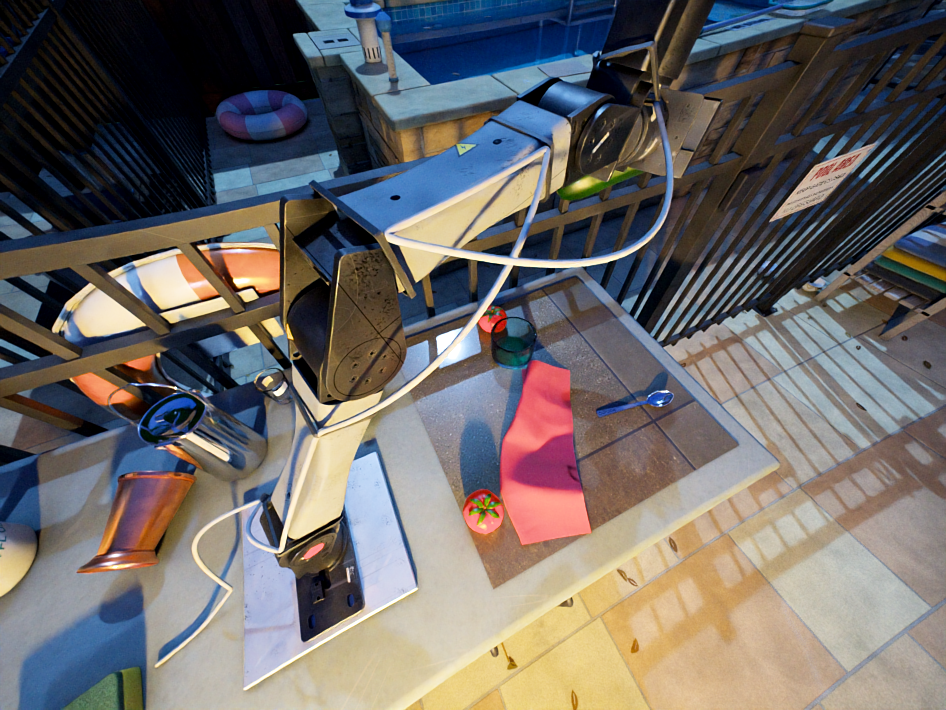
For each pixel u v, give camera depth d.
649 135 0.329
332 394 0.239
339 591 0.444
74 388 0.921
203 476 0.553
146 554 0.459
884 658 1.151
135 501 0.467
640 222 2.530
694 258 1.152
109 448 0.584
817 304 2.022
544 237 2.374
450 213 0.221
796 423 1.596
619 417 0.598
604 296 0.773
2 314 0.460
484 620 0.440
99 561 0.434
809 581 1.255
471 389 0.636
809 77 0.753
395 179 0.234
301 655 0.420
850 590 1.244
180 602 0.460
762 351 1.835
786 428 1.583
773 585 1.246
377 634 0.434
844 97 0.901
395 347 0.255
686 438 0.574
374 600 0.446
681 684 1.102
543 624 1.182
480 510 0.473
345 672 0.416
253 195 2.817
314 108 3.847
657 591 1.233
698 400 0.618
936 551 1.318
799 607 1.213
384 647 0.427
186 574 0.478
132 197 1.567
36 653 0.441
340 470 0.322
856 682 1.119
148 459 0.571
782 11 2.074
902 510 1.392
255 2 3.380
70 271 1.577
